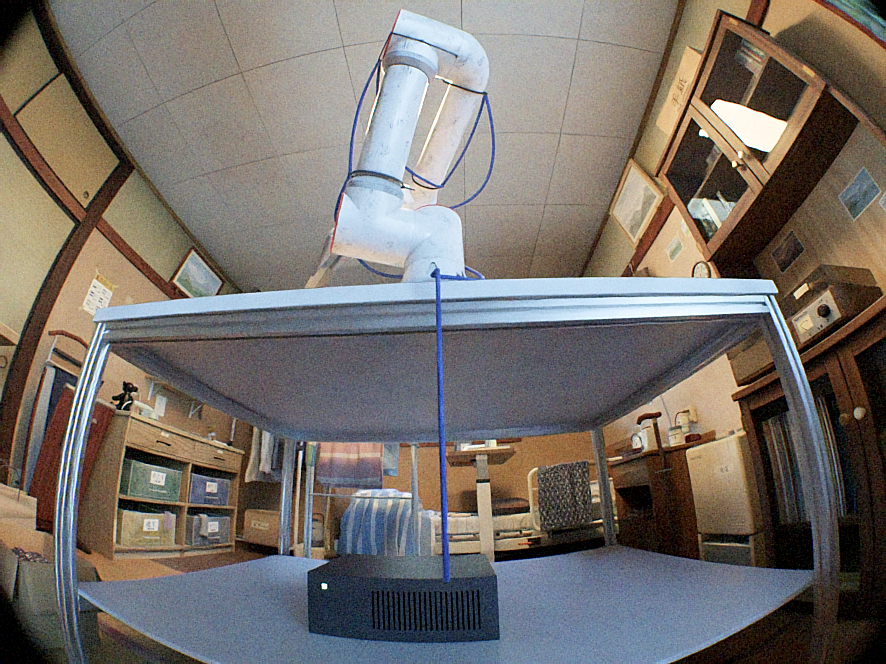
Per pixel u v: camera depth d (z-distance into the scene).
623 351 0.730
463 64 0.572
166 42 1.041
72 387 0.937
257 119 1.618
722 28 0.655
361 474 1.469
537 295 0.511
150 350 0.640
